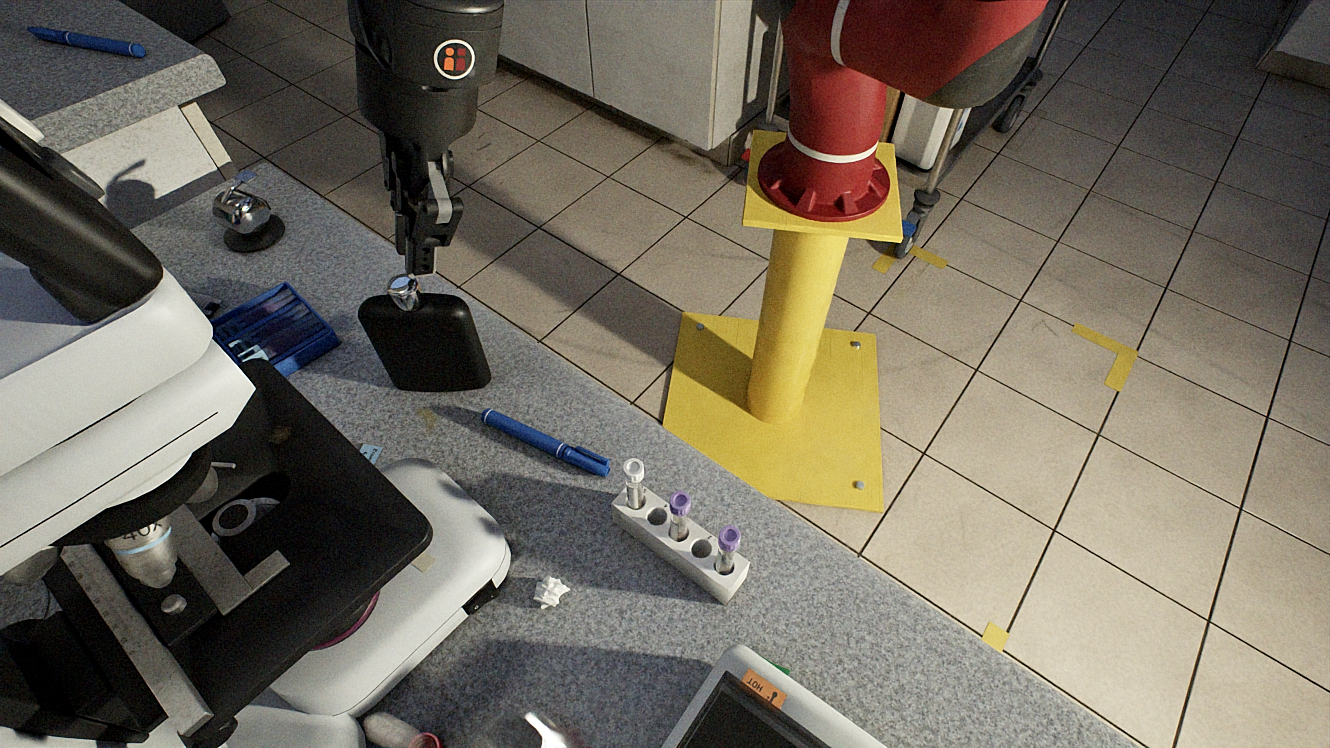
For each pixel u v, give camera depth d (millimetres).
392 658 471
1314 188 2140
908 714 495
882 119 971
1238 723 1211
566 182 2083
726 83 1886
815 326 1298
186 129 824
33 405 229
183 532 371
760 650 520
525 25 2141
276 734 444
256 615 348
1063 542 1408
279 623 346
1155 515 1450
